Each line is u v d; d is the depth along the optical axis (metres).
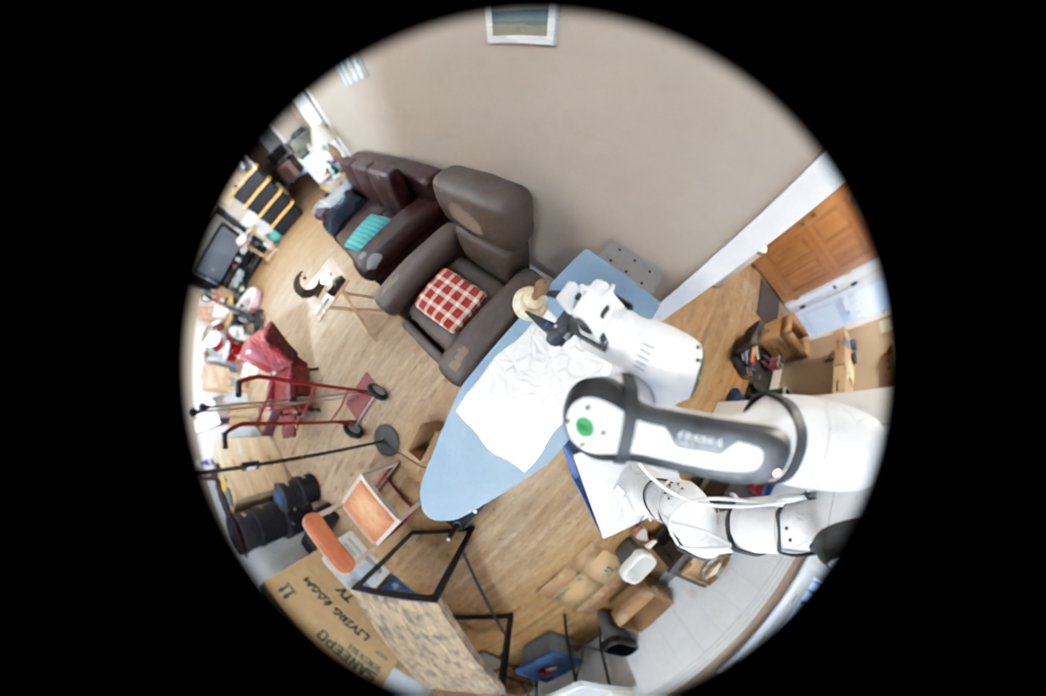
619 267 0.747
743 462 0.119
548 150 0.622
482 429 0.603
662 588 0.979
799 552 0.101
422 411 1.459
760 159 0.215
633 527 1.280
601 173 0.599
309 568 0.731
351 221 1.345
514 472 0.581
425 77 0.401
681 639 0.565
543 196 0.886
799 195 0.192
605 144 0.482
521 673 0.689
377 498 0.922
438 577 1.166
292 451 1.319
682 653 0.460
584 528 1.296
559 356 0.647
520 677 0.767
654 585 0.991
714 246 0.533
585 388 0.218
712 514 0.285
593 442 0.200
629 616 0.856
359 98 0.551
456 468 0.580
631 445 0.178
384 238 1.068
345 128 0.946
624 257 0.757
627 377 0.235
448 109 0.577
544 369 0.639
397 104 0.593
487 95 0.459
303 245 1.890
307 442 1.354
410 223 1.102
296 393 1.177
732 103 0.152
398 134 0.867
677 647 0.525
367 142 1.085
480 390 0.626
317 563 0.834
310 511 1.160
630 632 0.884
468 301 1.061
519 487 1.363
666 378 0.221
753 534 0.176
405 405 1.465
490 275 1.181
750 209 0.341
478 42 0.231
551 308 0.679
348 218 1.361
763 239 0.363
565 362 0.644
